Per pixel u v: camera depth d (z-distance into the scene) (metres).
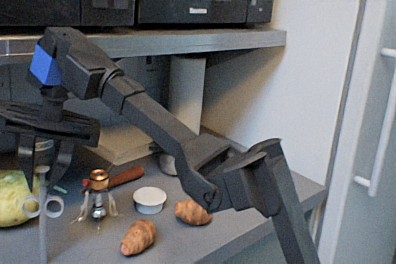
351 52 1.037
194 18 0.916
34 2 0.634
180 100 1.256
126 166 1.071
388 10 0.978
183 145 0.470
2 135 1.060
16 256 0.716
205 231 0.843
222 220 0.888
